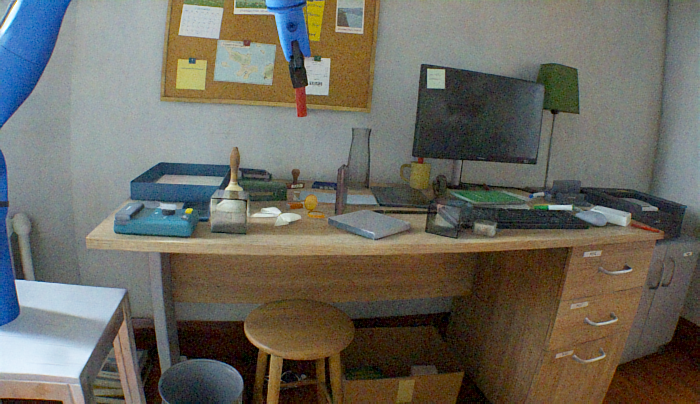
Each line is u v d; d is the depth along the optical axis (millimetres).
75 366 518
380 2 1438
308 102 1437
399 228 960
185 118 1357
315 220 1007
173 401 1052
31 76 513
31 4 468
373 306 1679
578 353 1156
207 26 1299
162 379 1005
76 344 571
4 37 468
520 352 1227
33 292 694
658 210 1574
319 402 1279
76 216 1318
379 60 1481
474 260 1541
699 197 1655
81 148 1280
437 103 1321
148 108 1318
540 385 1141
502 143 1410
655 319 1525
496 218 1087
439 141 1349
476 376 1467
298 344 963
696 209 1670
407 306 1720
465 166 1652
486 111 1370
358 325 1664
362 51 1446
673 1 1750
